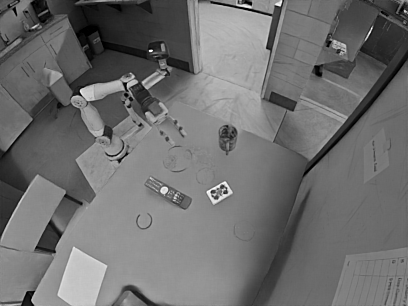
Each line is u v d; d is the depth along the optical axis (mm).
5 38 1196
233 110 1903
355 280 244
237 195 690
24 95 1496
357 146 490
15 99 1399
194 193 686
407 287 140
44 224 642
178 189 691
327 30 1136
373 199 316
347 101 2123
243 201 679
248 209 664
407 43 314
